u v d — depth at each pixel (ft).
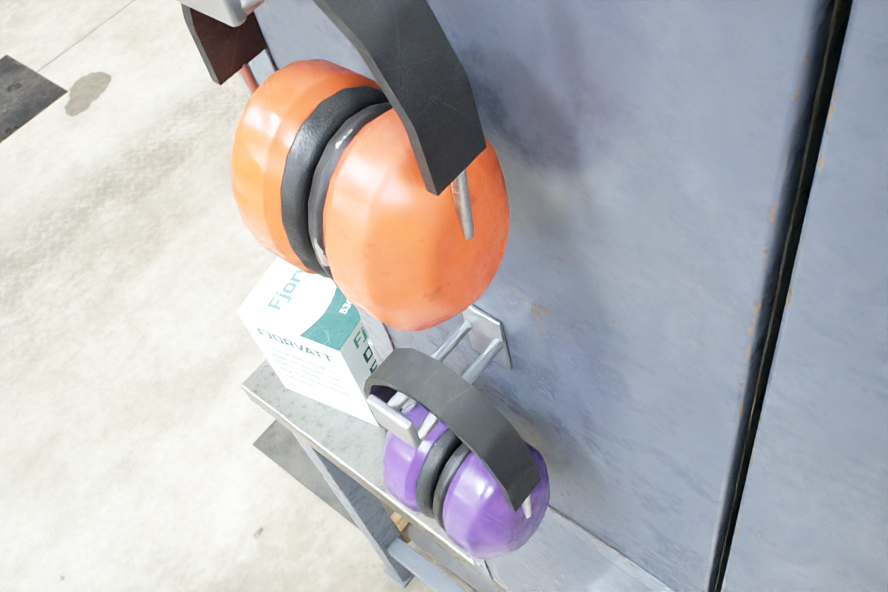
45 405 8.159
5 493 7.666
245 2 0.806
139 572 6.997
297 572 6.760
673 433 1.458
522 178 1.197
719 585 2.050
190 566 6.949
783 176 0.875
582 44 0.925
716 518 1.597
